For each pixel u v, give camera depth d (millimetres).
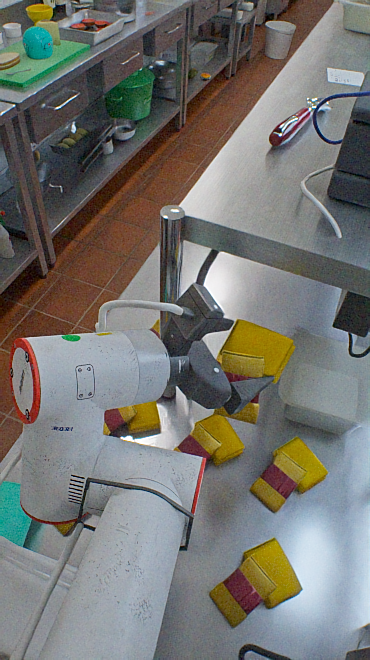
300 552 703
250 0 4123
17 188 1839
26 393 401
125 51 2203
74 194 2380
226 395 493
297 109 793
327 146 709
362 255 537
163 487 409
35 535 701
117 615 297
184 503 413
